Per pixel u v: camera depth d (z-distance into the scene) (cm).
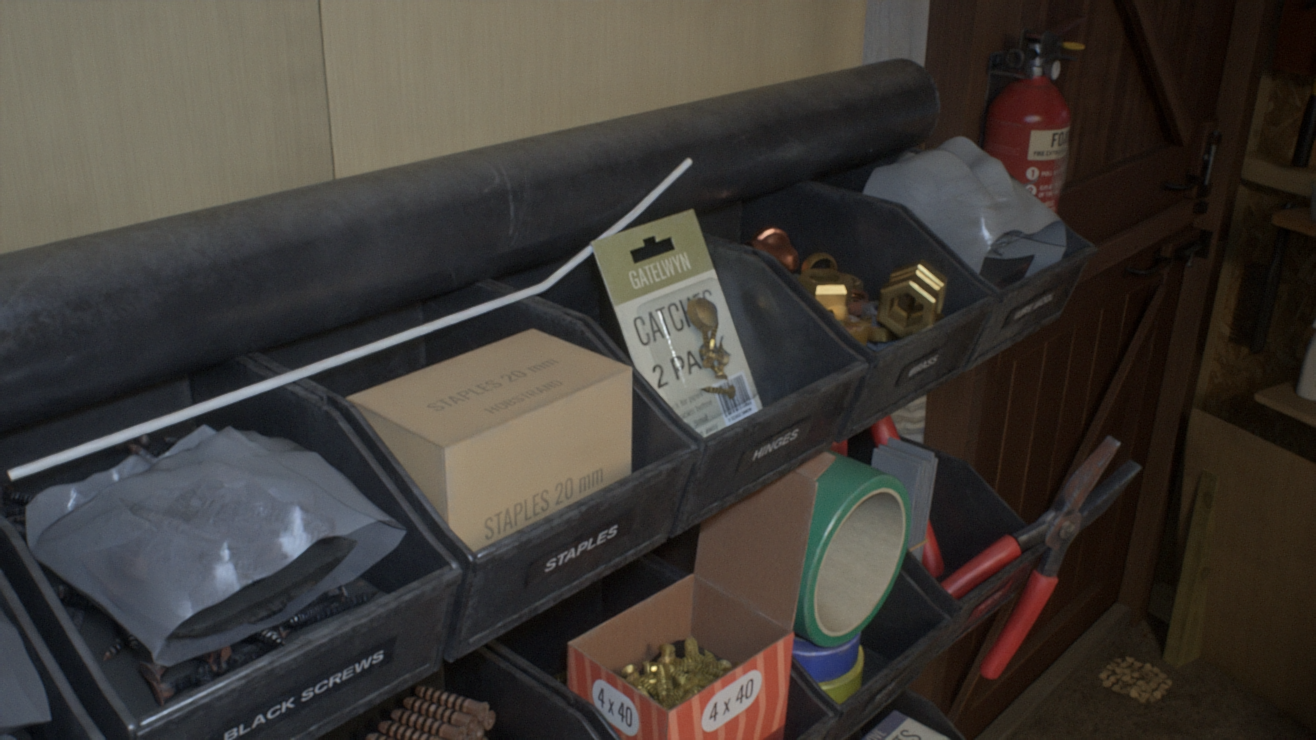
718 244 53.3
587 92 56.4
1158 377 266.6
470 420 38.6
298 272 40.3
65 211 40.5
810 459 51.3
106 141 40.8
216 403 37.9
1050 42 159.7
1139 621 291.8
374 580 39.0
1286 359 260.4
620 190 50.4
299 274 40.3
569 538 39.6
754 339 53.1
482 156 47.1
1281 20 237.4
